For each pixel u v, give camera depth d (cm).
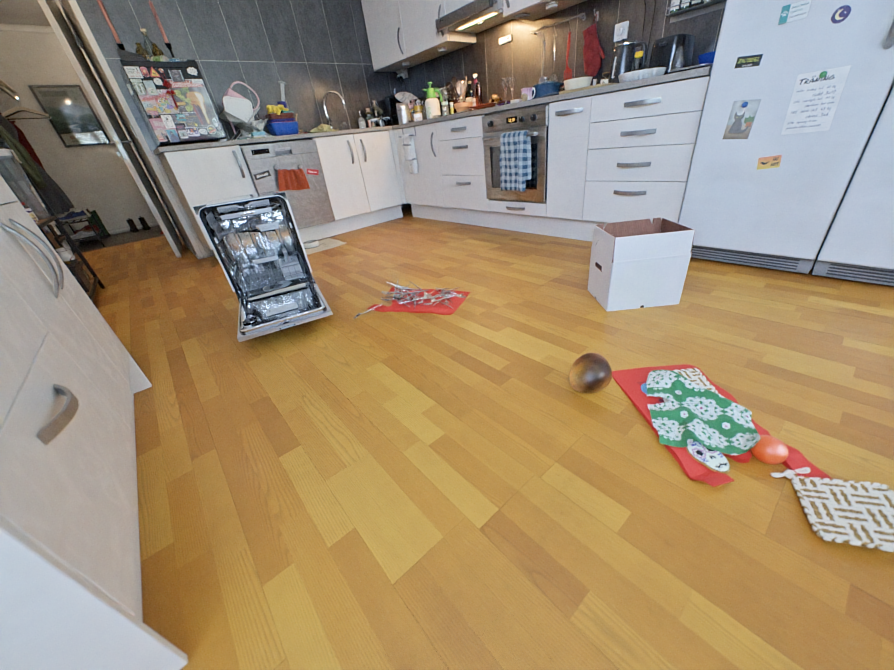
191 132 254.9
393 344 149.7
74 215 429.9
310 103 344.4
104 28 246.9
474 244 271.0
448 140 298.8
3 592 41.2
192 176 259.8
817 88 135.5
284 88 326.7
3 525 39.8
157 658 56.7
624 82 184.1
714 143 165.2
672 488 79.4
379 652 59.4
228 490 92.1
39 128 455.2
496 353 135.2
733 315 140.9
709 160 169.2
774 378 106.9
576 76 256.6
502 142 247.6
